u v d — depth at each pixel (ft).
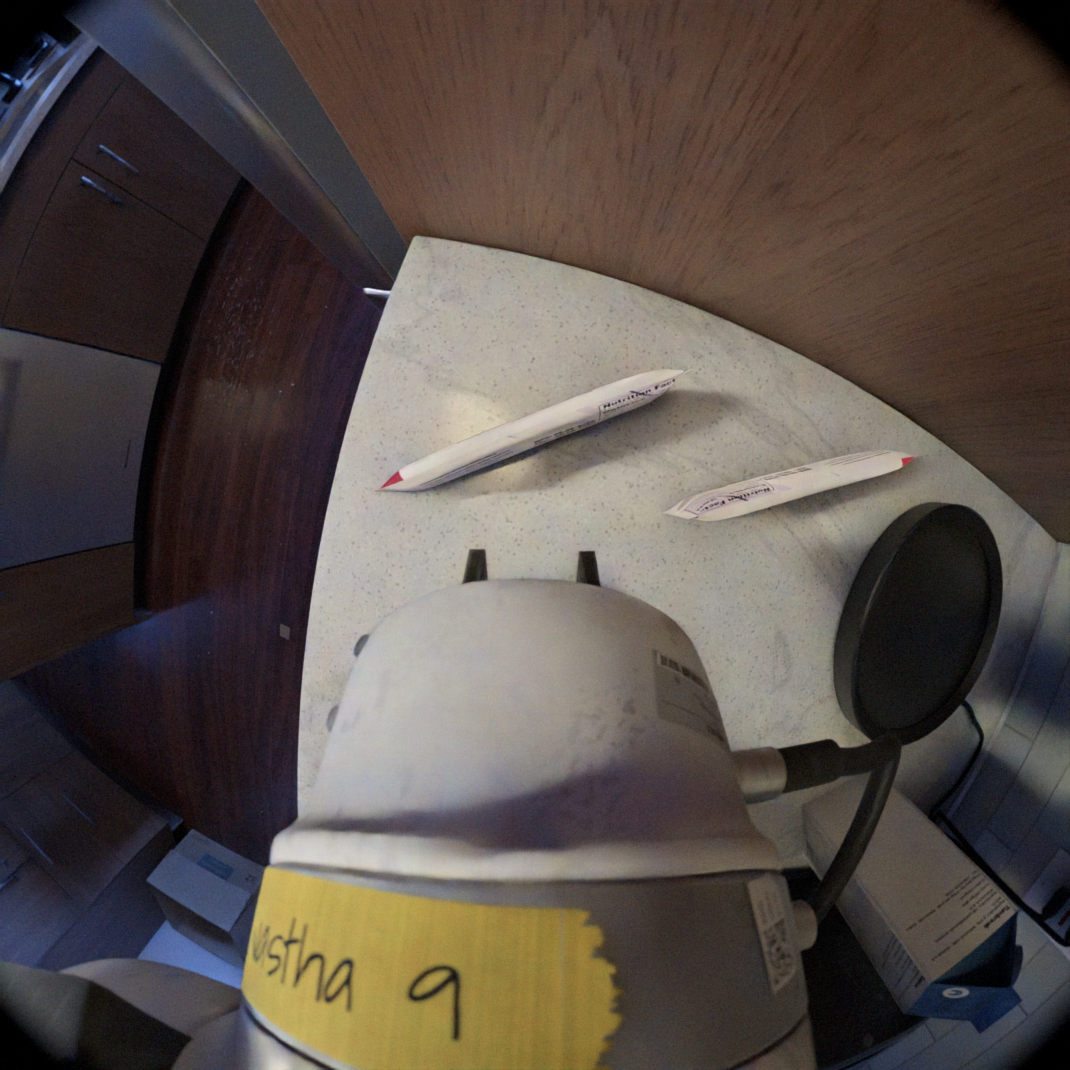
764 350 0.688
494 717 0.176
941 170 0.172
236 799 4.267
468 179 0.471
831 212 0.317
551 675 0.195
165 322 2.943
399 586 0.751
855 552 0.741
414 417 0.709
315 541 3.769
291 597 3.847
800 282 0.481
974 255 0.236
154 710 4.101
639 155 0.353
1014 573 0.750
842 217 0.315
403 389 0.702
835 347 0.610
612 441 0.715
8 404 1.444
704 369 0.696
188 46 0.175
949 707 0.735
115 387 2.612
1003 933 0.220
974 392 0.469
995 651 0.784
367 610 0.757
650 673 0.209
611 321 0.685
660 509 0.731
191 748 4.166
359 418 0.709
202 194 2.522
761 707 0.787
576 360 0.696
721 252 0.495
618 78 0.242
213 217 2.848
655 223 0.482
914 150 0.172
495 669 0.197
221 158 2.442
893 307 0.417
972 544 0.686
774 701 0.785
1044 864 0.396
